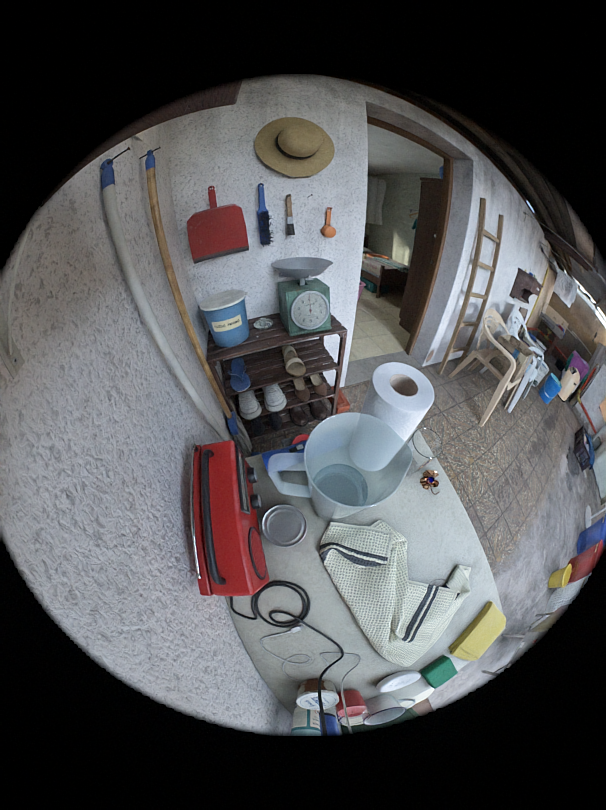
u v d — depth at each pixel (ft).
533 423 4.243
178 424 1.317
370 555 0.966
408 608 0.723
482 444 4.030
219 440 2.368
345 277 3.036
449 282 3.742
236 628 0.712
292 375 3.188
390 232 9.483
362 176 1.600
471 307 4.421
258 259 2.411
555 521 1.911
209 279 2.379
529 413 4.532
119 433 0.632
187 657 0.234
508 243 2.550
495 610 0.434
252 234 2.087
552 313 6.632
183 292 1.926
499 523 2.673
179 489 1.033
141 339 0.949
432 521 1.135
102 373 0.567
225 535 0.785
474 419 4.541
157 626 0.270
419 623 0.609
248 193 1.581
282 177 1.496
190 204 1.418
